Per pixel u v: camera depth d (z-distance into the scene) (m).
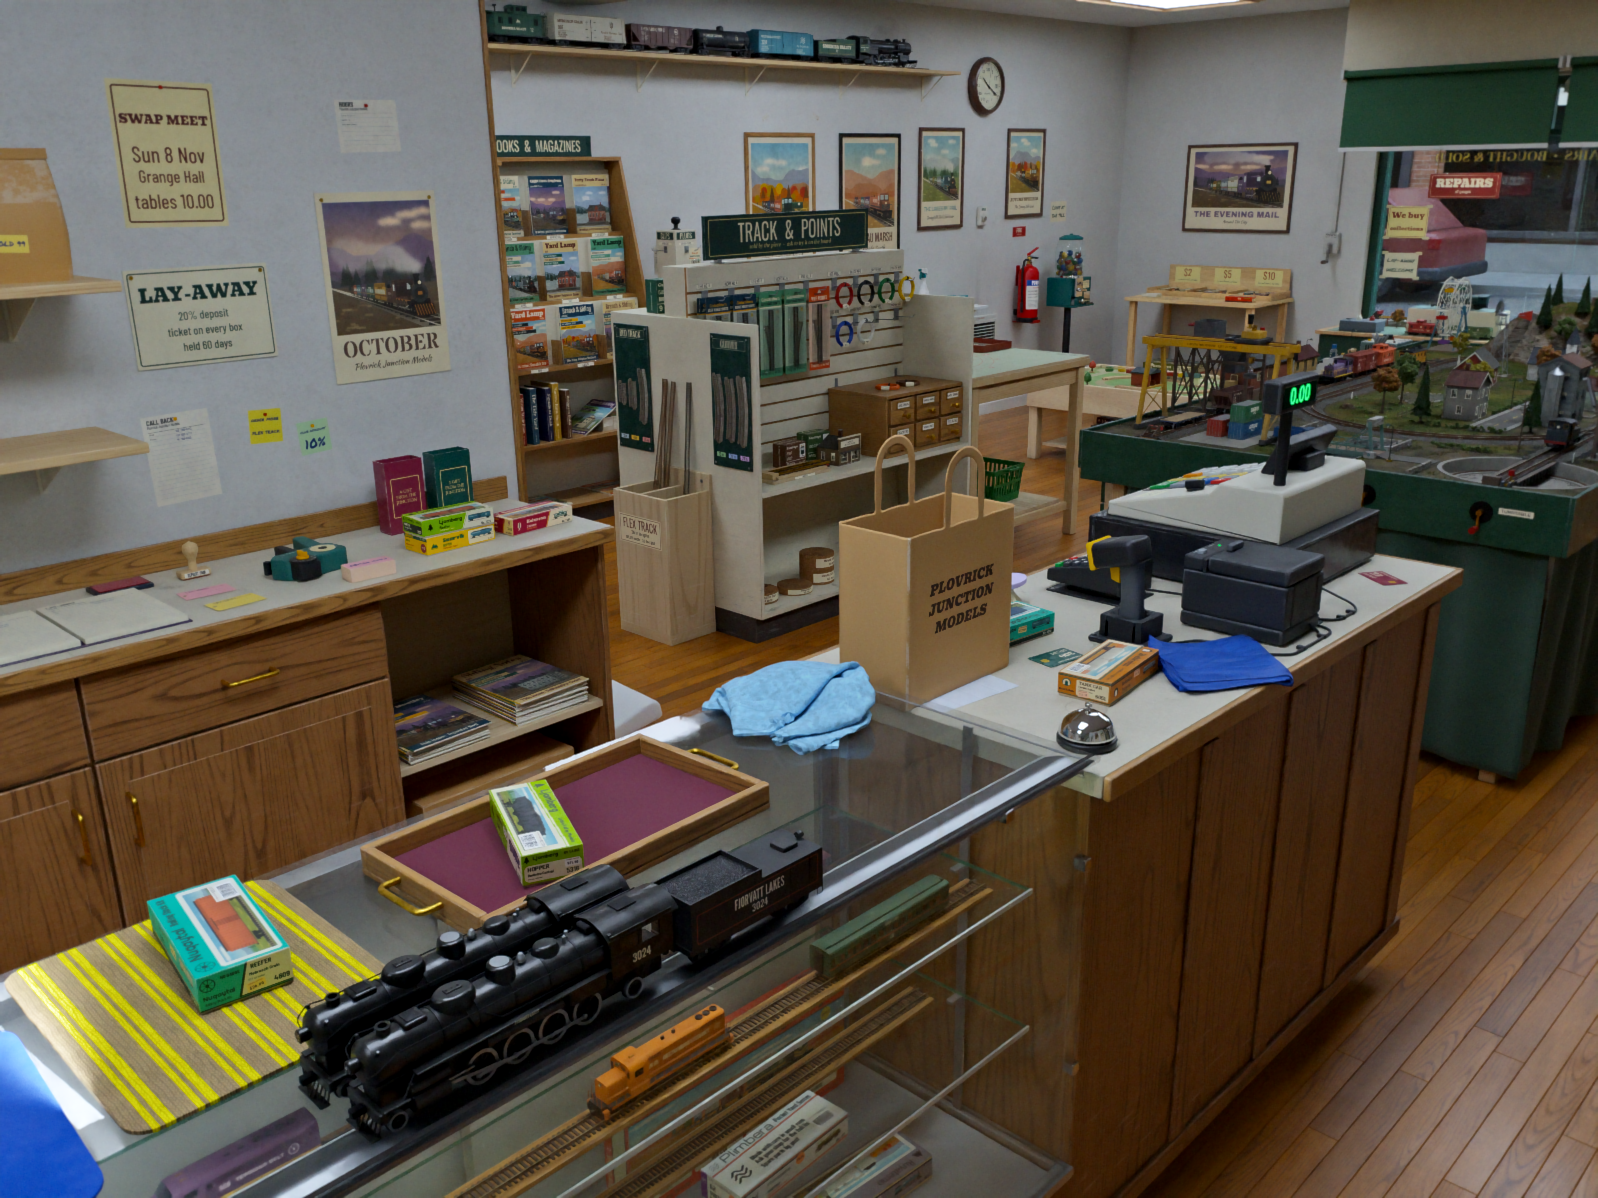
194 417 2.873
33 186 2.422
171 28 2.684
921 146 8.493
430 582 2.842
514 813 1.543
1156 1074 2.177
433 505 3.209
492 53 6.247
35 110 2.545
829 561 5.319
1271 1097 2.566
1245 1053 2.447
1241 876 2.260
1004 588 2.140
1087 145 9.815
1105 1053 2.023
